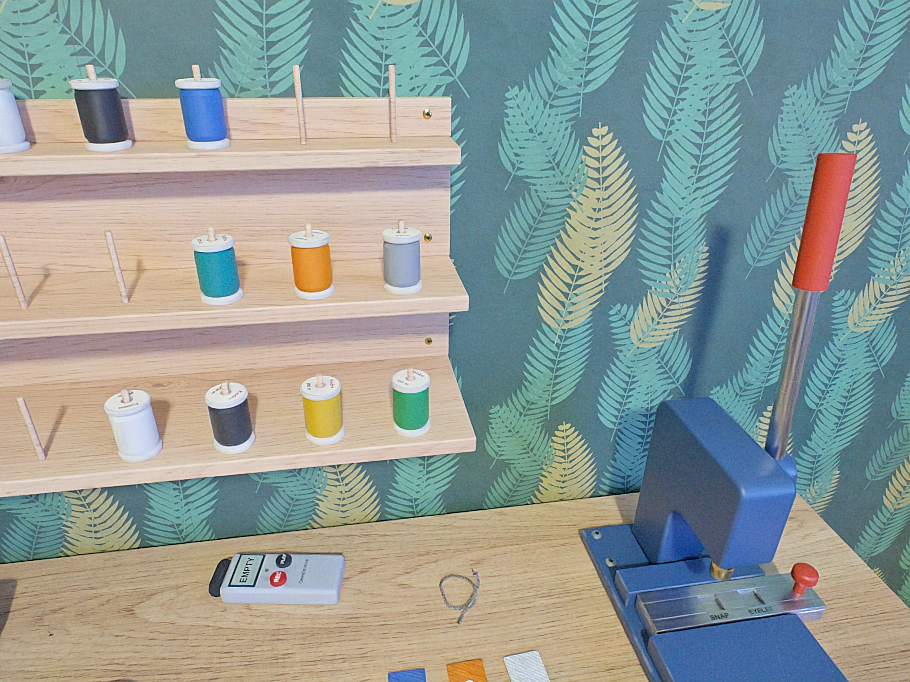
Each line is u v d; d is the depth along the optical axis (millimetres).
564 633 566
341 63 486
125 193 494
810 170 599
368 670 532
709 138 566
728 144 572
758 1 517
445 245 560
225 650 547
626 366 672
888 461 818
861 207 628
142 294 480
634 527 650
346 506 698
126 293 463
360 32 479
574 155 553
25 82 457
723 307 657
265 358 583
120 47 457
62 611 580
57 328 442
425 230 551
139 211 502
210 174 498
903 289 687
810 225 439
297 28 470
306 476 669
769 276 648
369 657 542
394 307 479
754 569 591
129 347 555
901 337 719
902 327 712
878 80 568
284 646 551
